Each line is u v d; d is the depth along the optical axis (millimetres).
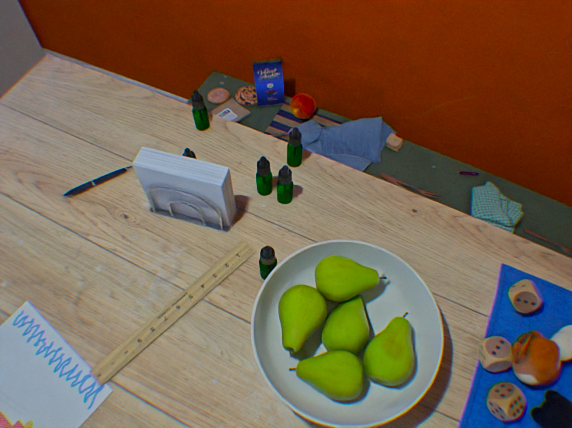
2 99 898
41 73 938
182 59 1551
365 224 751
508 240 738
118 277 698
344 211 764
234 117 1271
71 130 852
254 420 594
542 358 564
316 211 763
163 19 1423
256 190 784
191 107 883
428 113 1245
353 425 518
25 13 1747
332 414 561
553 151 1136
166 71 1651
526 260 719
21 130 853
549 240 1088
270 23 1242
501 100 1093
